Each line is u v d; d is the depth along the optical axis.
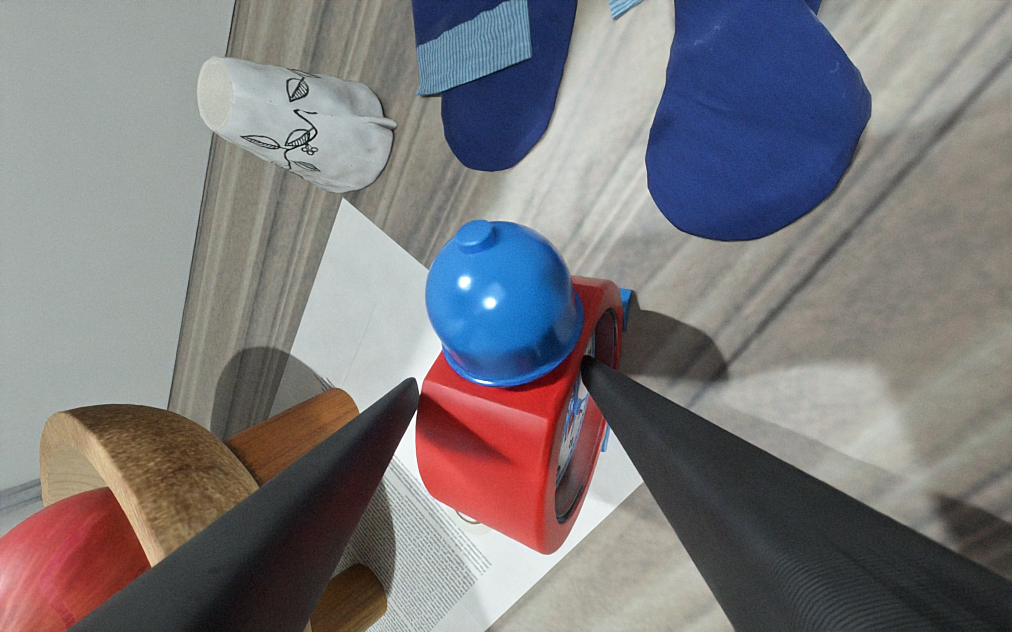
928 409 0.140
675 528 0.058
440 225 0.239
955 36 0.124
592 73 0.181
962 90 0.125
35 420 0.391
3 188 0.276
